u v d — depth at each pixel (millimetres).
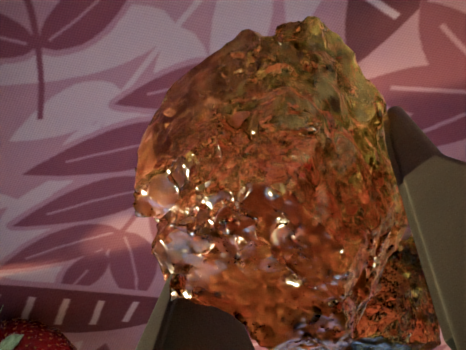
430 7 291
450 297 114
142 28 285
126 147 319
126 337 393
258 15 287
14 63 289
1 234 342
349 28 294
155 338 163
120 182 330
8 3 274
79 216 339
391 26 295
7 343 353
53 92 299
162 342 161
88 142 315
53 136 312
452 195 133
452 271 118
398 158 154
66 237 346
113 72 296
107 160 322
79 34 285
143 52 292
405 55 304
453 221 127
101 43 288
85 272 361
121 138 315
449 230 126
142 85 301
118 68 295
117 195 334
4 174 321
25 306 372
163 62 295
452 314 111
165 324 166
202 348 169
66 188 329
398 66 307
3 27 280
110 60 292
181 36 289
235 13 285
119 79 298
